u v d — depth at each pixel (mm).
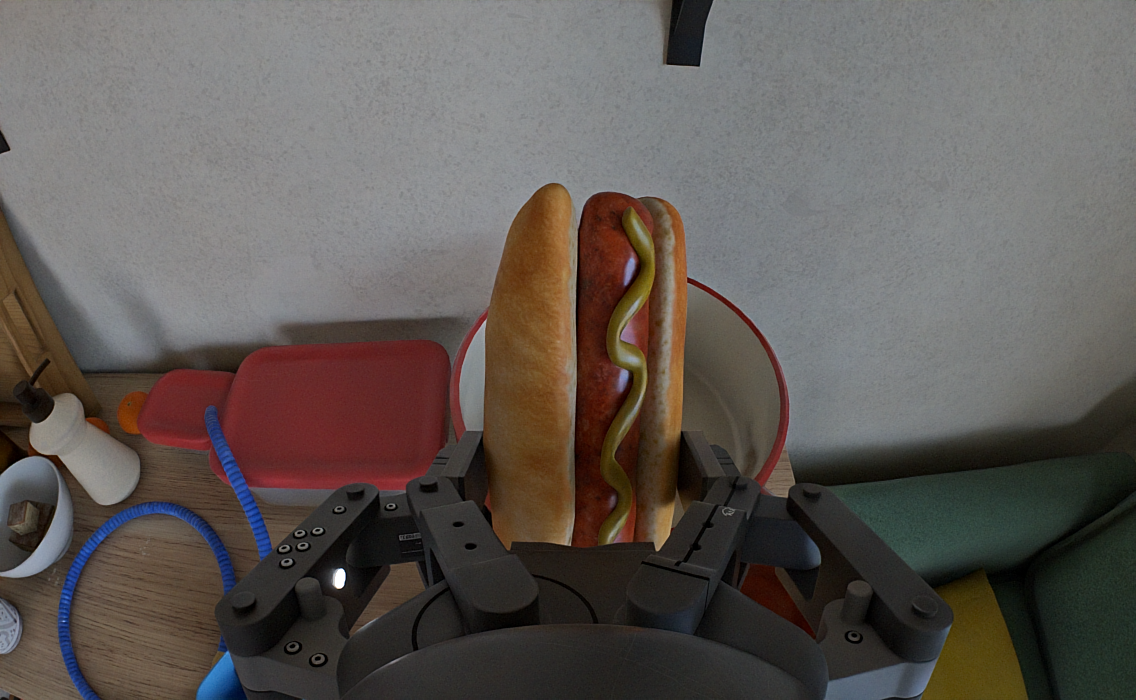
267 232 455
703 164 408
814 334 562
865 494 668
